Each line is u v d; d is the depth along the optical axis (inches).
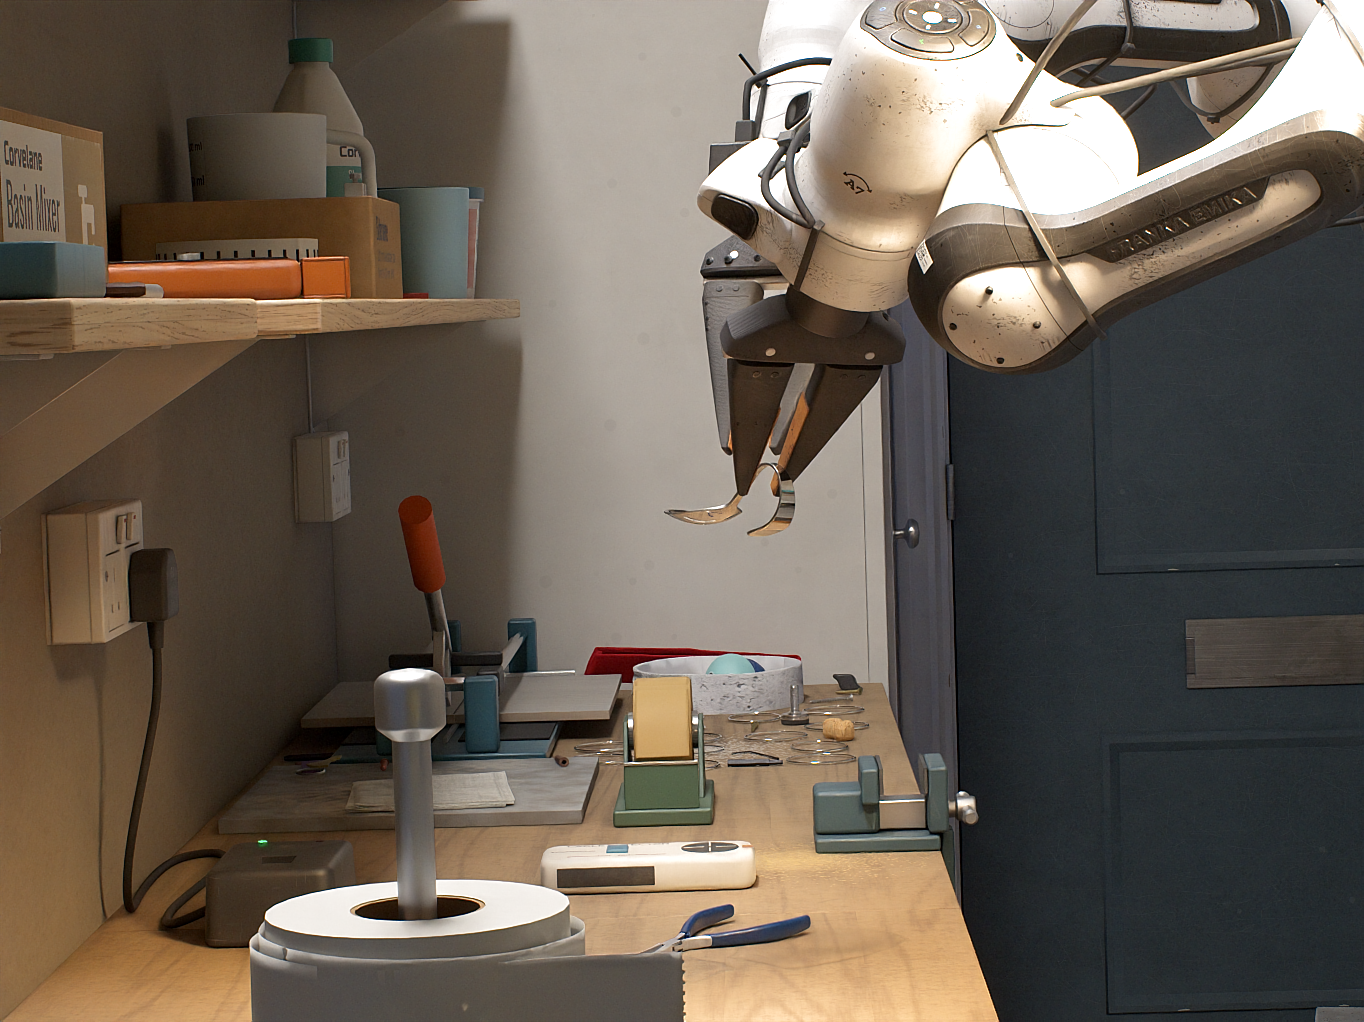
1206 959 173.53
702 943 81.98
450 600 138.56
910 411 171.24
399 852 38.64
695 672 134.96
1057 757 172.94
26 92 82.08
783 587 138.24
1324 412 171.40
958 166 67.49
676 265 137.38
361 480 138.28
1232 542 171.97
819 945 81.99
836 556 138.10
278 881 83.91
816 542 138.08
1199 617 172.28
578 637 138.56
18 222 55.29
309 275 77.39
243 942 83.96
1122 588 172.25
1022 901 173.51
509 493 138.19
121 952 83.97
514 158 137.21
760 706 128.68
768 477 137.93
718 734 121.49
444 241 113.55
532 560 138.37
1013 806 173.17
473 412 137.98
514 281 137.57
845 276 69.40
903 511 171.49
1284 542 171.91
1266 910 173.28
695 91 136.86
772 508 138.01
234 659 111.79
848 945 81.87
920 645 172.08
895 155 66.97
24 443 76.69
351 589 138.61
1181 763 172.83
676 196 137.18
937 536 171.85
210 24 110.81
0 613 77.55
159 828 97.03
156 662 86.55
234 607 112.13
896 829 96.56
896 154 66.94
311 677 130.77
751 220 70.36
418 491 138.26
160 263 76.81
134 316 50.71
